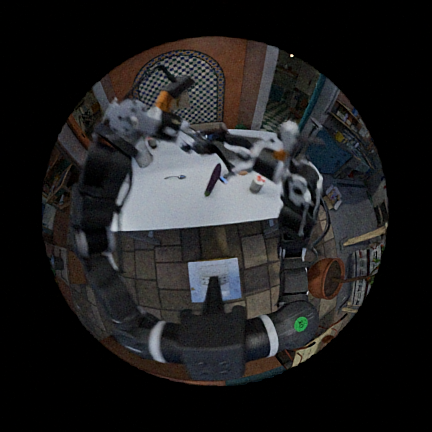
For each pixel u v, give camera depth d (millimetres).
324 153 1330
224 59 452
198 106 970
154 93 696
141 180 671
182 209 602
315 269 927
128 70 311
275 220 1422
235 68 551
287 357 587
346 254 1170
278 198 627
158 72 480
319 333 677
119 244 166
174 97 118
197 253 1291
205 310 248
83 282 868
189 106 952
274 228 1080
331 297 638
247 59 470
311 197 145
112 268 153
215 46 297
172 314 1016
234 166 196
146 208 604
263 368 386
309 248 224
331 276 755
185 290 1142
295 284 184
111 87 423
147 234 1354
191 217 588
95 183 121
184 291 1134
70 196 1299
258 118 1266
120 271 156
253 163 195
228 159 199
